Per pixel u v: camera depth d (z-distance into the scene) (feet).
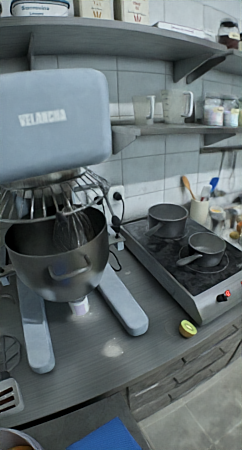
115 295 2.399
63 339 2.112
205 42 1.947
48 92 0.935
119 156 3.224
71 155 1.147
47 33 1.493
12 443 1.125
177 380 2.530
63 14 1.531
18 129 0.954
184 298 2.287
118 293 2.424
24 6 1.339
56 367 1.832
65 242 2.338
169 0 2.316
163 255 2.783
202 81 3.205
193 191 4.257
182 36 1.818
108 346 2.044
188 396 3.838
